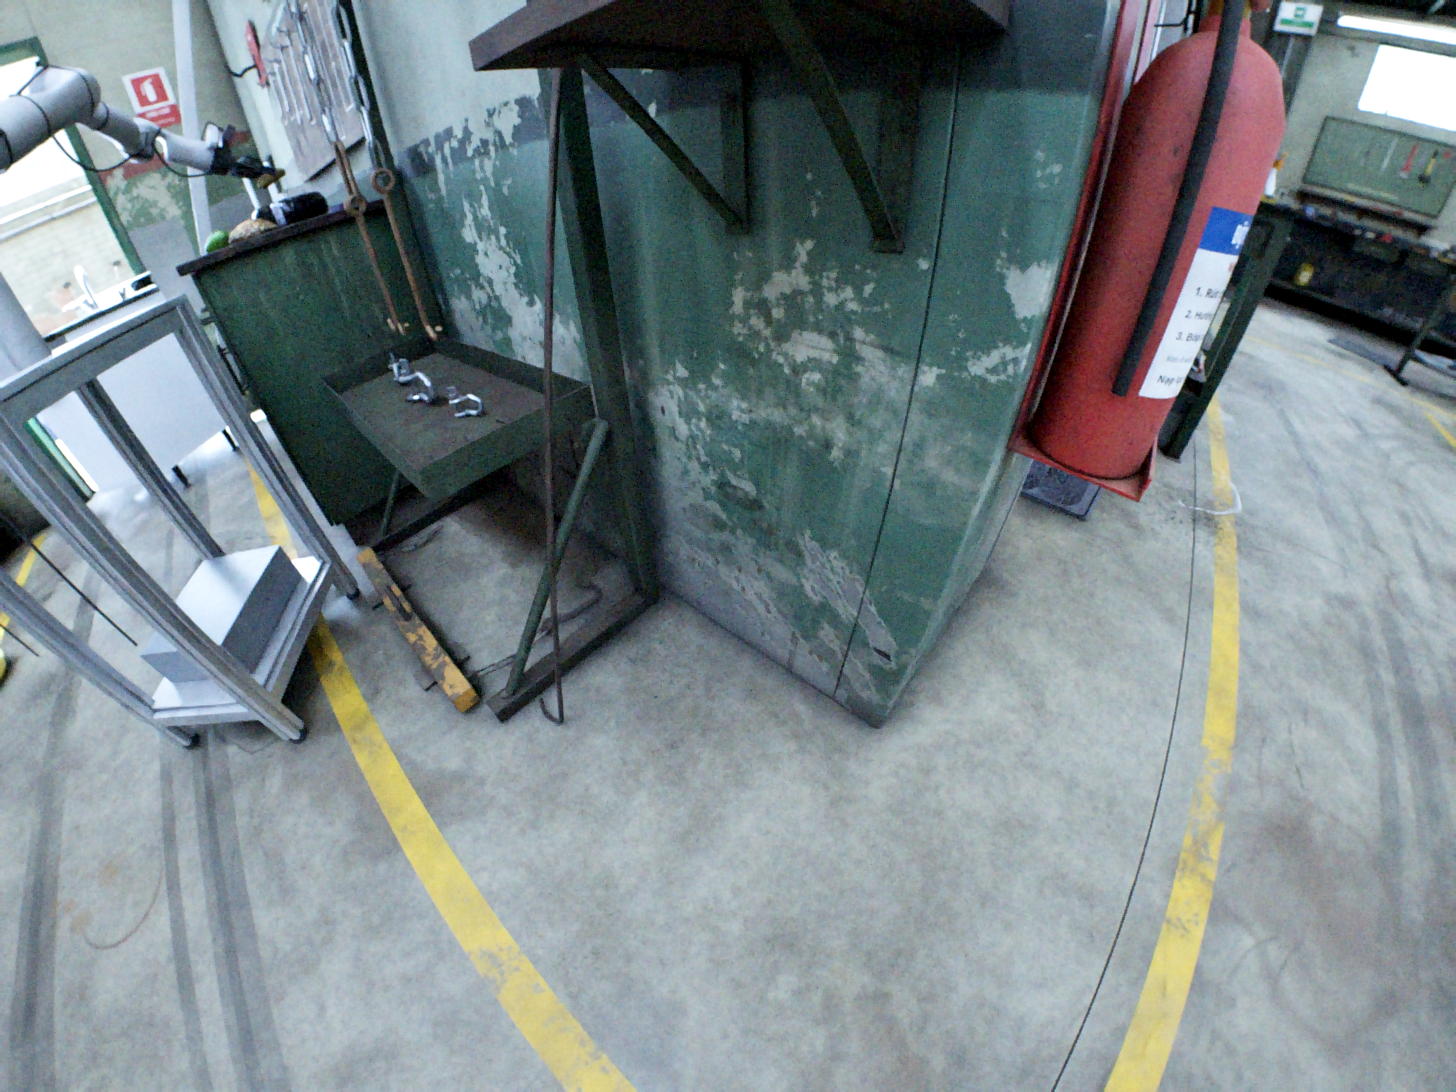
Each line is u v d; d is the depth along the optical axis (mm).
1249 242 910
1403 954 357
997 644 935
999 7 216
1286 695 724
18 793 752
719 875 684
